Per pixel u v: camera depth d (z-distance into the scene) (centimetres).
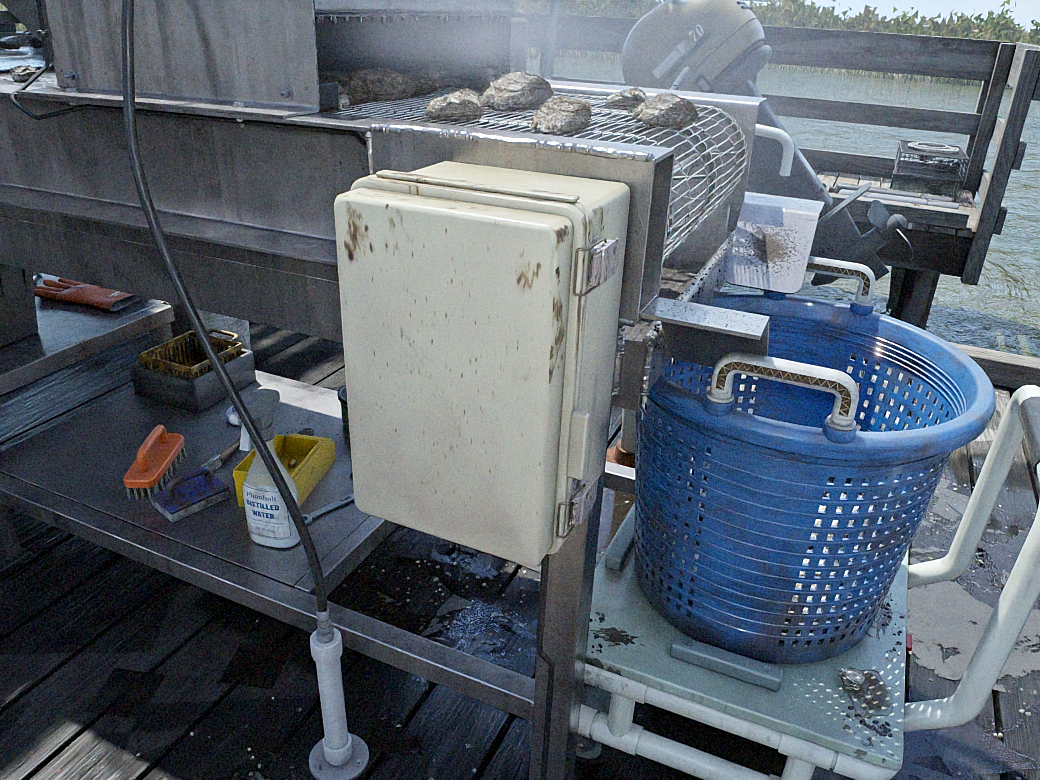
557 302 57.0
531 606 149.4
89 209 103.9
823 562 99.7
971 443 211.7
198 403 166.2
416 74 109.0
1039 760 120.4
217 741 119.6
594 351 68.2
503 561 161.1
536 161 71.4
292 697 127.9
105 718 122.3
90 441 155.1
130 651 135.2
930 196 459.6
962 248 435.4
